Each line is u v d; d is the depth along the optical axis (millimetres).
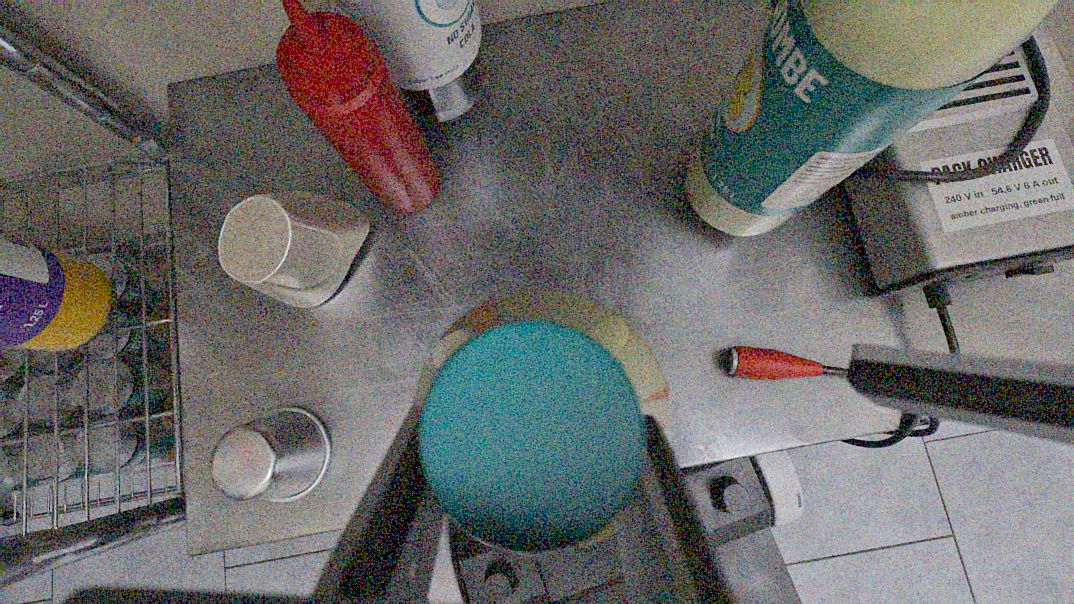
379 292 419
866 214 389
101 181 550
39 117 483
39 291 400
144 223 724
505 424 77
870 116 226
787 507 780
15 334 399
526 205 428
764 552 781
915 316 397
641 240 418
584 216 424
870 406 386
